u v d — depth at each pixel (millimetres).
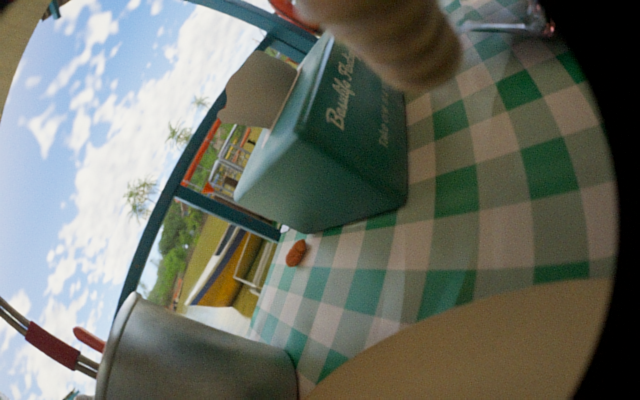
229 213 692
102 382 69
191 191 655
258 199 161
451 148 92
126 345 87
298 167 111
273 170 120
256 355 130
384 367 64
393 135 116
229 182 2802
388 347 66
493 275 55
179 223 45535
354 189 112
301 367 131
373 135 107
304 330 149
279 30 801
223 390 99
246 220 709
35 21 267
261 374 118
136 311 107
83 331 131
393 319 91
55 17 583
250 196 161
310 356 130
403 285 95
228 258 4270
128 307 104
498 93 64
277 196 148
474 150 78
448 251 79
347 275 136
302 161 105
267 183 136
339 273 144
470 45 81
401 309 90
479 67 75
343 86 107
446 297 71
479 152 75
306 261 190
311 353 130
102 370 72
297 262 197
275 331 183
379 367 66
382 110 118
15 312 68
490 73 68
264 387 112
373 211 125
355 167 98
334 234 169
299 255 195
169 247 44408
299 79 140
